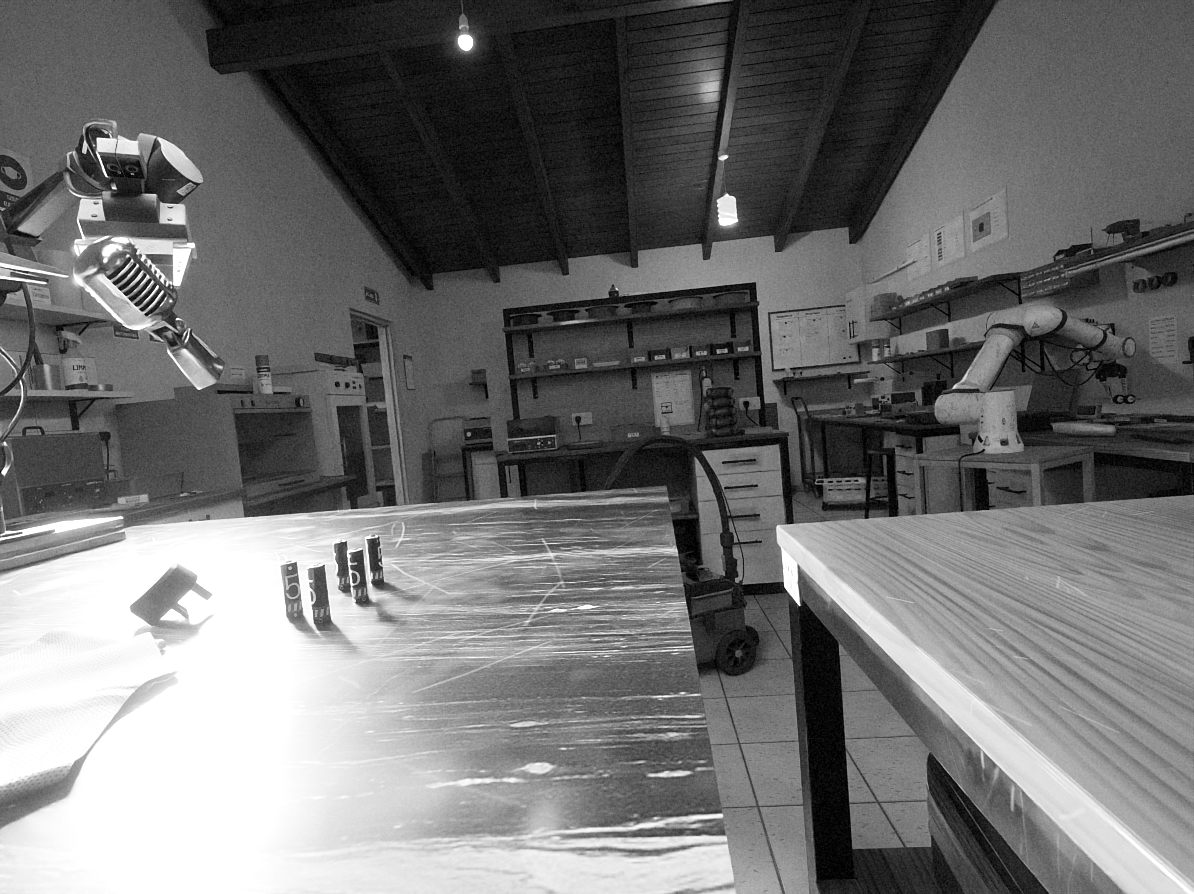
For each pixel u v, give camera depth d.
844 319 6.295
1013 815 0.266
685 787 0.260
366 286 5.434
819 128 4.659
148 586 0.569
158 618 0.563
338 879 0.225
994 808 0.281
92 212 0.763
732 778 1.739
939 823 0.596
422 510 1.153
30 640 0.556
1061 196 3.337
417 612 0.534
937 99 4.522
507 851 0.232
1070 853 0.230
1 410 2.225
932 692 0.321
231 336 3.550
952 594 0.416
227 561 0.836
